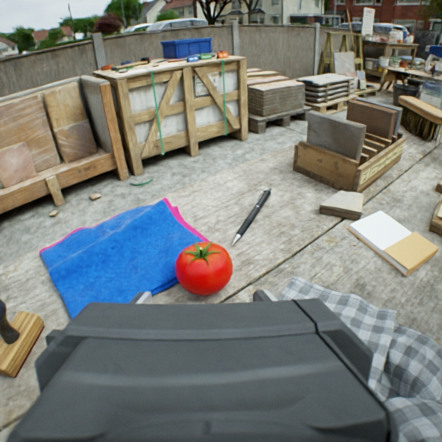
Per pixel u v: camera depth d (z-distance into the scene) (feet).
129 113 6.381
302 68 15.167
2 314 0.665
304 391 0.189
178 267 0.913
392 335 0.734
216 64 7.166
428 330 0.773
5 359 0.680
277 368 0.223
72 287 0.969
